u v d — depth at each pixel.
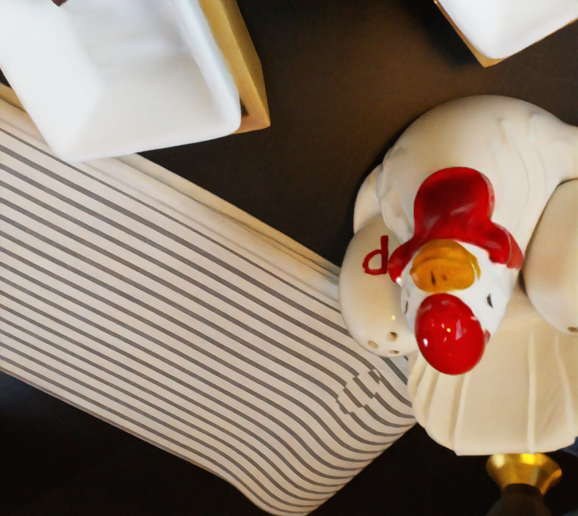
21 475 0.646
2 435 0.610
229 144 0.375
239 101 0.315
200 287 0.436
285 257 0.404
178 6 0.278
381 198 0.330
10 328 0.505
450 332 0.255
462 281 0.261
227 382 0.488
